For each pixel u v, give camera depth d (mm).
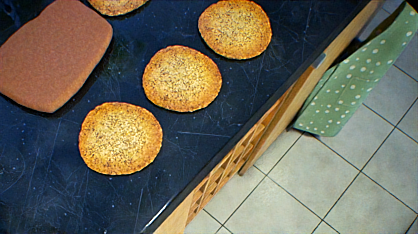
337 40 548
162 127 213
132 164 203
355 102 935
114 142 207
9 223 195
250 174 1183
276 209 1150
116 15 235
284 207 1152
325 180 1181
